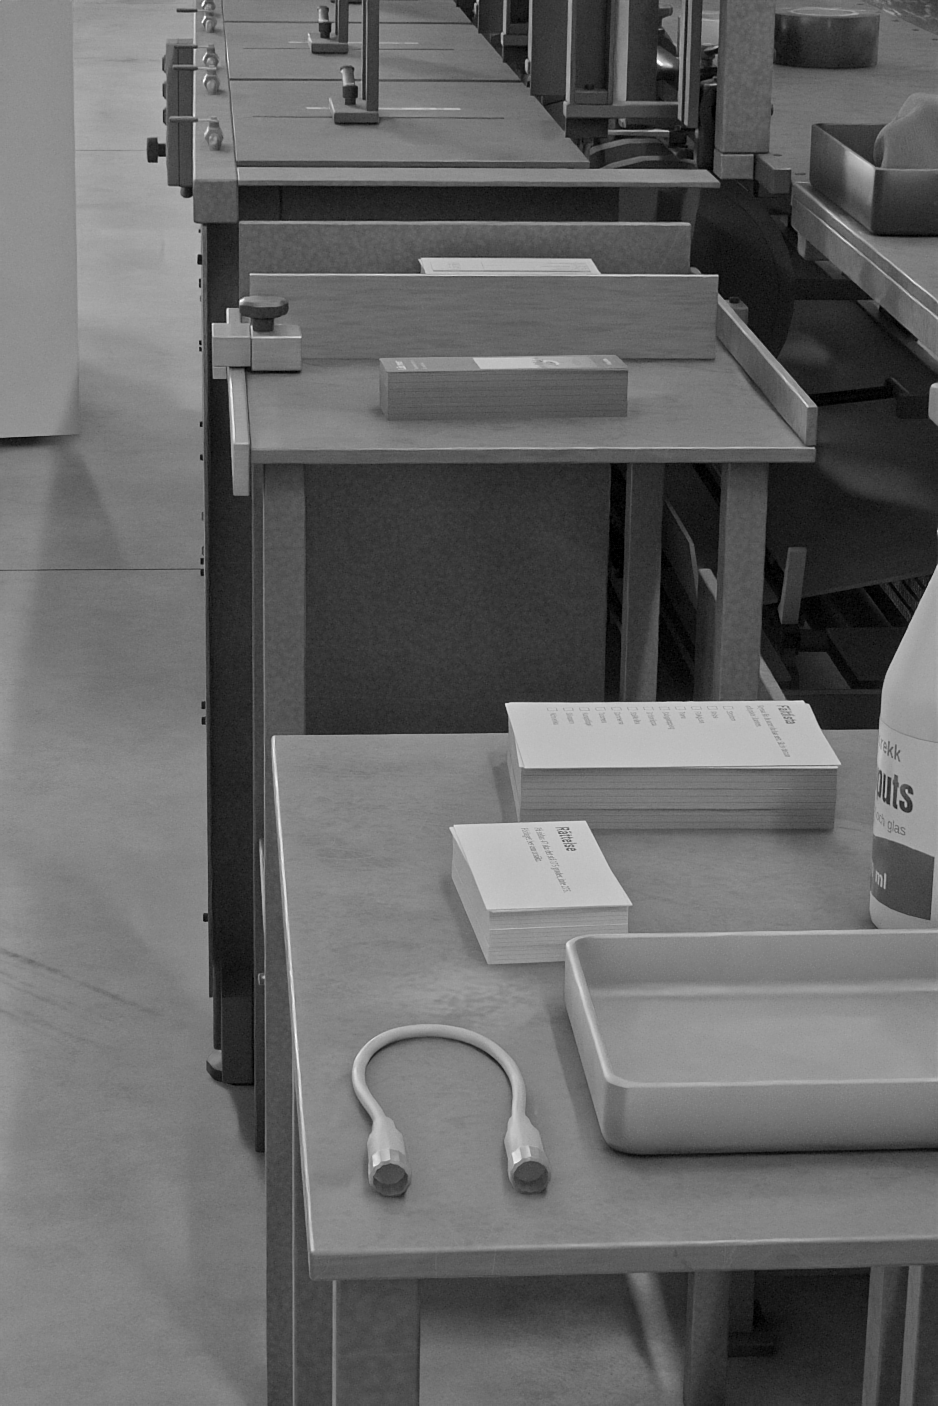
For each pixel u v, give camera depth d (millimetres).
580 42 3063
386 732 3059
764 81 2914
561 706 1582
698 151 2983
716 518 3260
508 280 2540
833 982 1306
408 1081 1226
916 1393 1723
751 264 3234
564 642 3047
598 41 3064
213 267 2911
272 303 2489
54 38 5541
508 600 3029
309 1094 1213
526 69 3419
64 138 5597
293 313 2533
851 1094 1162
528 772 1494
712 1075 1227
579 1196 1134
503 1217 1118
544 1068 1240
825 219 2702
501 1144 1174
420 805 1532
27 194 5609
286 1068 2417
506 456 2267
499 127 3179
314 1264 1092
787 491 3313
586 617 3041
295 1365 1687
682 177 2869
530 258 2768
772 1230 1111
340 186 2898
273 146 3018
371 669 3039
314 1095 1213
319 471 2976
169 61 4864
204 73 3592
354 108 3201
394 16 4271
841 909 1409
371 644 3031
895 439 3439
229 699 3036
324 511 2988
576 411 2363
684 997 1299
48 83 5562
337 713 3049
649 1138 1160
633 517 2839
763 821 1507
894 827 1356
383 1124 1161
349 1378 1129
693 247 3224
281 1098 2424
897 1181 1150
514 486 2996
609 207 2924
